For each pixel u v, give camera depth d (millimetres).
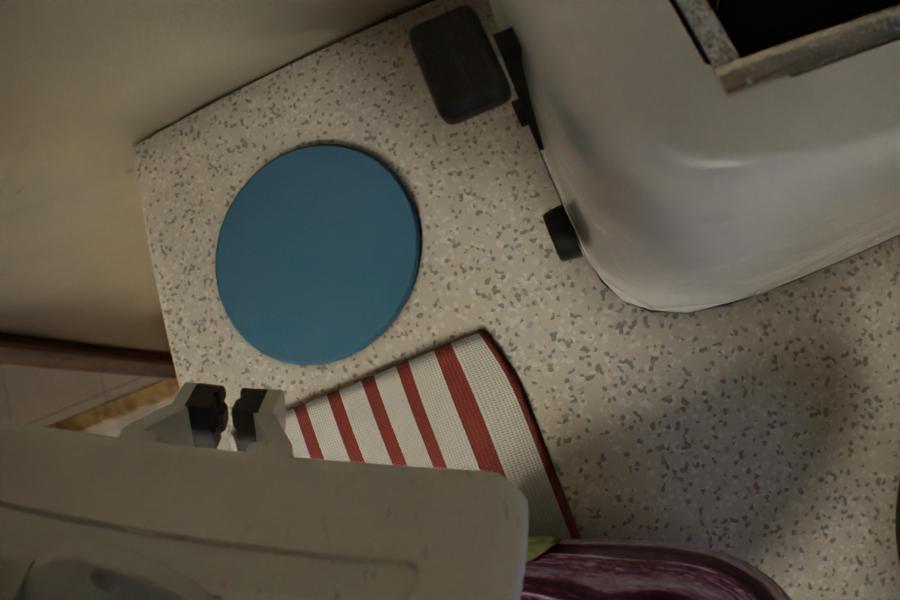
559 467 342
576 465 340
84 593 150
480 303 360
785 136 152
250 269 387
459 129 373
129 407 1442
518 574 173
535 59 190
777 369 323
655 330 339
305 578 169
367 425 362
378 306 367
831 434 313
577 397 344
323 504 189
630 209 195
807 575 307
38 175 412
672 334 337
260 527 180
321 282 376
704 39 158
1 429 202
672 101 159
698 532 323
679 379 334
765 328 326
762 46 231
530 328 353
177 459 200
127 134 412
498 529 185
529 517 340
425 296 367
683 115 158
